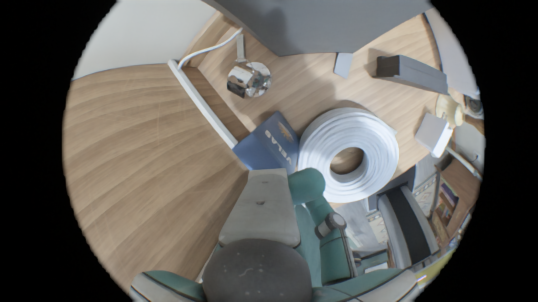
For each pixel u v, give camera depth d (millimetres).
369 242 1457
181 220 90
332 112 180
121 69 83
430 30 69
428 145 134
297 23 73
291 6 50
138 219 59
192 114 165
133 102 94
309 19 66
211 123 185
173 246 69
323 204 93
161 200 85
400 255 346
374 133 152
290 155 168
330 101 202
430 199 906
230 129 216
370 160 172
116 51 59
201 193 122
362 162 208
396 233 480
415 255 265
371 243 1462
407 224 465
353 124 155
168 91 145
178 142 129
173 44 138
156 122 114
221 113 219
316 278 202
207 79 235
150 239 58
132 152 80
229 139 189
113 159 60
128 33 56
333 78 186
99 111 54
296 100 215
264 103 230
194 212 104
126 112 84
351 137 162
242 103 239
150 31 83
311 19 66
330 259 52
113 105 71
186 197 106
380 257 1390
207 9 119
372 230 1325
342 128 164
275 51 149
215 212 122
